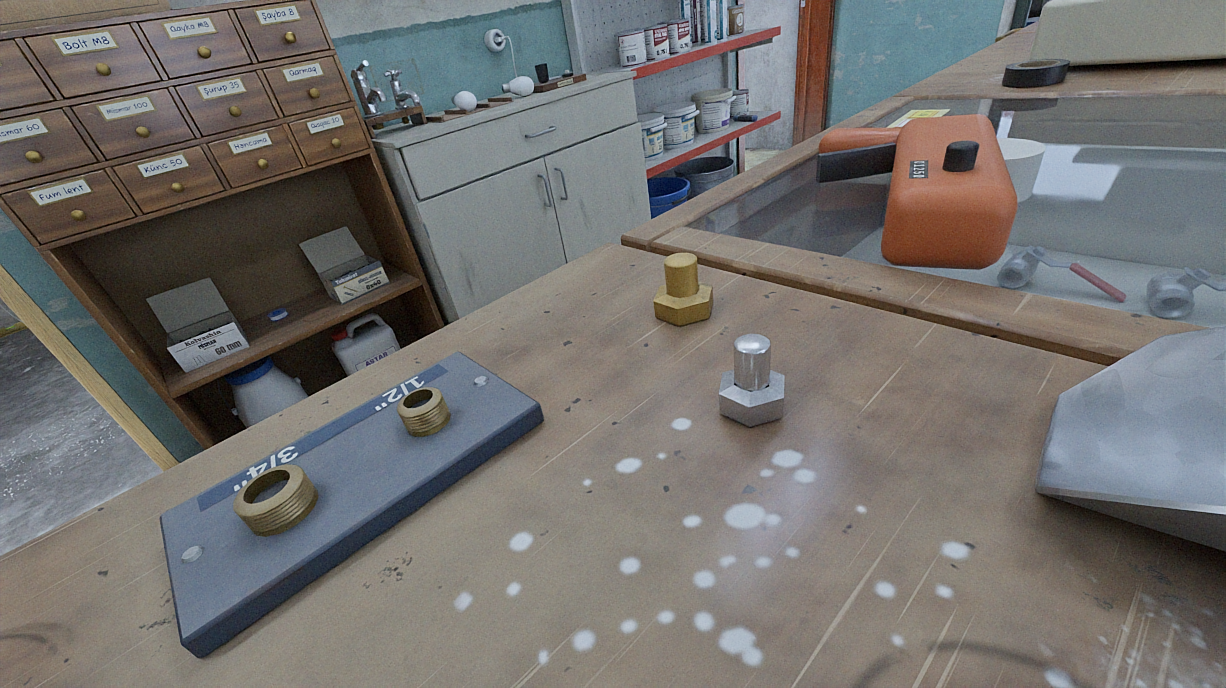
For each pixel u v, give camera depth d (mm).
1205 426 168
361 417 250
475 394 251
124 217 1112
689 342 279
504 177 1606
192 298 1418
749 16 3530
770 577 162
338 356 1634
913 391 220
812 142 558
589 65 2081
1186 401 172
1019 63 620
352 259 1639
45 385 2559
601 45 2088
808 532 173
